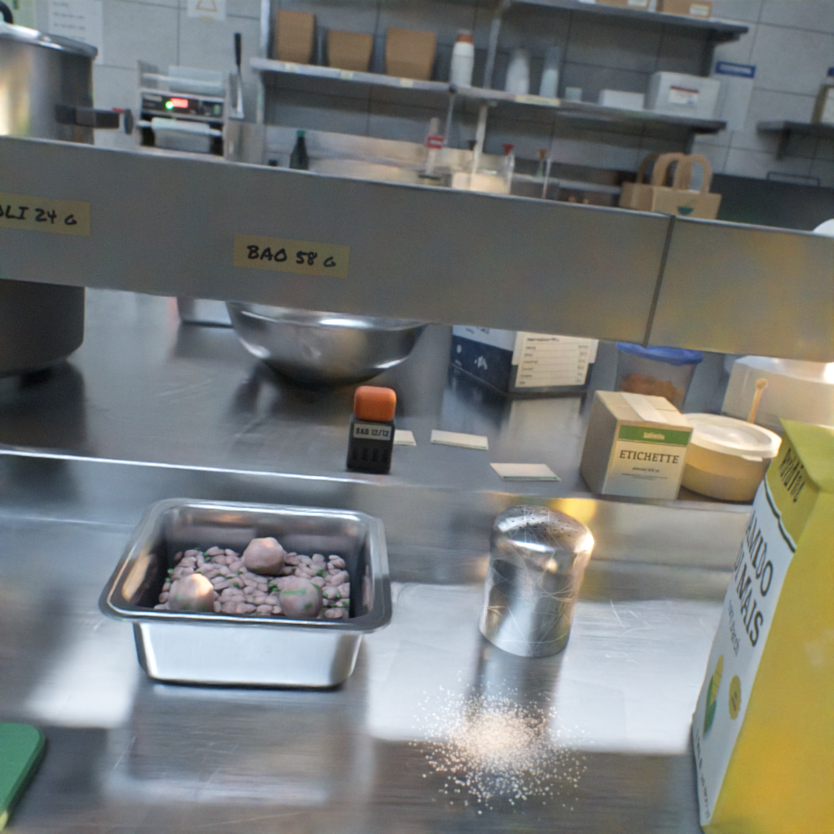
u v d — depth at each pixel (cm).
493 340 111.7
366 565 55.5
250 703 49.2
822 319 63.1
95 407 86.1
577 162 349.0
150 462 67.0
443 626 59.7
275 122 335.6
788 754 40.0
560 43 332.4
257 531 60.2
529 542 54.7
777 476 43.7
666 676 57.1
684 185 324.4
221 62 326.6
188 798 41.8
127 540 66.1
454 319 61.2
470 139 326.8
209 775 43.4
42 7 315.8
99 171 56.0
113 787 41.9
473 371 116.7
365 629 46.9
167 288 59.0
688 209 309.9
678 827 43.9
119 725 46.2
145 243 57.8
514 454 87.8
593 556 72.5
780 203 350.4
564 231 59.5
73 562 62.0
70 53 82.2
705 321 62.5
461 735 48.7
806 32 337.1
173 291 59.1
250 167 56.7
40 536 65.1
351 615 57.7
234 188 56.9
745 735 40.6
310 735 47.2
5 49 75.0
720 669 45.7
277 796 42.6
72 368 97.9
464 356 118.6
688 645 61.2
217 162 56.5
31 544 63.8
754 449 79.6
